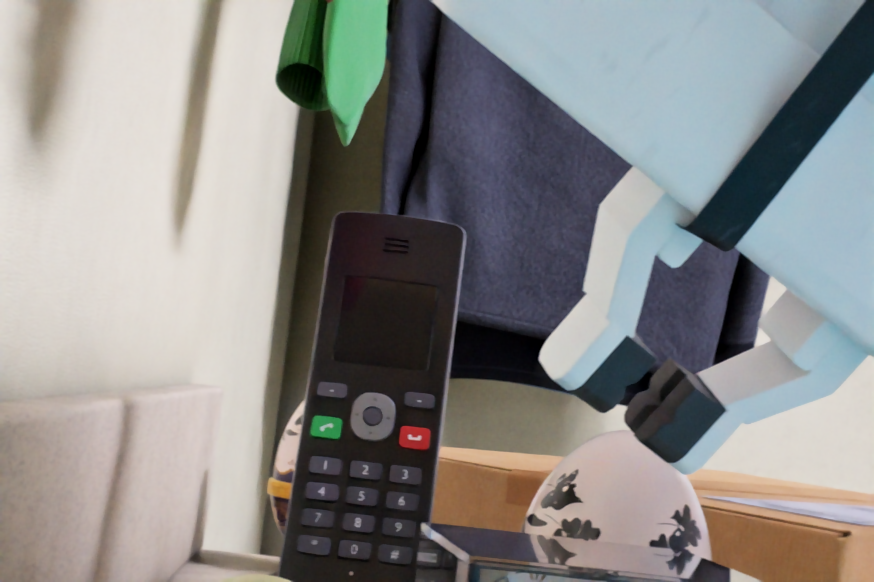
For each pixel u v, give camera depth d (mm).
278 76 897
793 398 388
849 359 386
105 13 627
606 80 345
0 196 500
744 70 350
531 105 1616
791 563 614
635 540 529
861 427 1978
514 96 1618
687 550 536
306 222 1972
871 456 1977
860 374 1980
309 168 1974
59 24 552
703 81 349
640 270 369
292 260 1870
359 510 617
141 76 722
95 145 637
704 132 352
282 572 609
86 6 591
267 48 1275
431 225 656
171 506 841
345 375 634
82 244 635
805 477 1975
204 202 997
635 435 391
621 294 371
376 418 628
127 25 675
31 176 537
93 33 609
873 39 344
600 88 345
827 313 374
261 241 1430
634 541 529
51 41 543
